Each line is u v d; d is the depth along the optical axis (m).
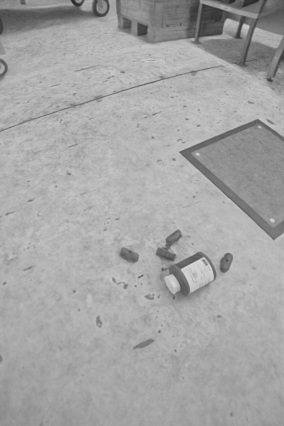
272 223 0.846
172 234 0.795
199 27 1.808
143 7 1.740
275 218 0.859
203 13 1.864
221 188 0.942
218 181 0.964
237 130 1.165
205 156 1.050
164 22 1.764
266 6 1.472
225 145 1.094
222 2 1.585
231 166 1.014
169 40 1.916
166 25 1.794
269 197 0.916
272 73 1.477
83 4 2.839
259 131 1.164
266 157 1.052
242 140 1.119
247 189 0.938
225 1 1.566
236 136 1.136
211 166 1.014
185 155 1.054
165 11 1.699
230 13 2.086
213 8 1.878
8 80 1.511
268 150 1.079
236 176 0.980
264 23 1.893
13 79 1.516
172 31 1.863
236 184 0.954
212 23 1.981
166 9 1.691
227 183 0.957
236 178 0.974
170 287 0.673
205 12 1.866
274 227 0.836
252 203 0.898
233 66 1.641
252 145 1.099
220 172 0.993
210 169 1.003
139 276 0.728
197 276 0.652
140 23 1.923
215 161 1.032
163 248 0.789
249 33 1.484
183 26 1.873
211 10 1.881
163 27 1.796
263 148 1.088
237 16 2.045
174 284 0.655
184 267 0.662
